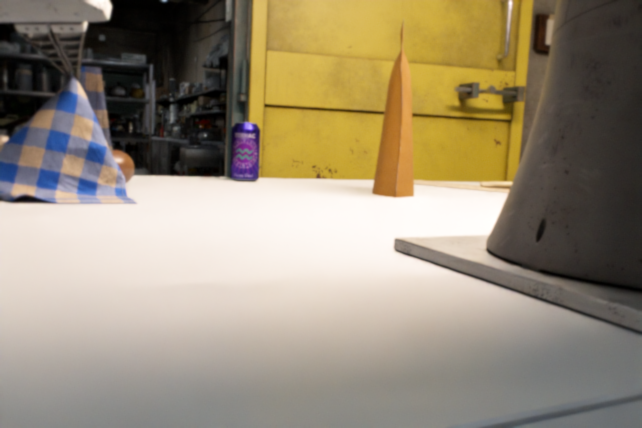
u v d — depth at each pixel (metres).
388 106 1.060
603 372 0.259
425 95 1.959
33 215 0.638
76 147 0.820
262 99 1.830
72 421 0.193
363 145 1.942
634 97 0.384
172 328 0.290
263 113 1.836
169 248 0.491
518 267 0.422
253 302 0.343
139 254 0.461
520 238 0.429
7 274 0.379
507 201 0.470
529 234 0.422
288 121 1.871
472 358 0.269
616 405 0.232
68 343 0.263
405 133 1.048
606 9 0.402
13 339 0.264
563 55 0.435
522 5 2.003
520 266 0.426
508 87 1.993
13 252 0.446
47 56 0.781
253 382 0.231
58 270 0.396
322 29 1.859
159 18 12.560
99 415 0.198
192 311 0.319
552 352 0.282
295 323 0.307
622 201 0.377
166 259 0.448
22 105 7.287
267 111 1.850
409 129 1.059
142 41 15.031
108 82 14.814
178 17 12.256
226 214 0.722
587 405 0.228
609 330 0.321
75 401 0.207
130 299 0.336
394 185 1.055
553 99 0.439
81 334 0.275
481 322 0.325
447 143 2.014
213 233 0.578
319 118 1.894
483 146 2.049
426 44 1.950
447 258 0.463
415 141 1.984
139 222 0.625
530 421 0.216
